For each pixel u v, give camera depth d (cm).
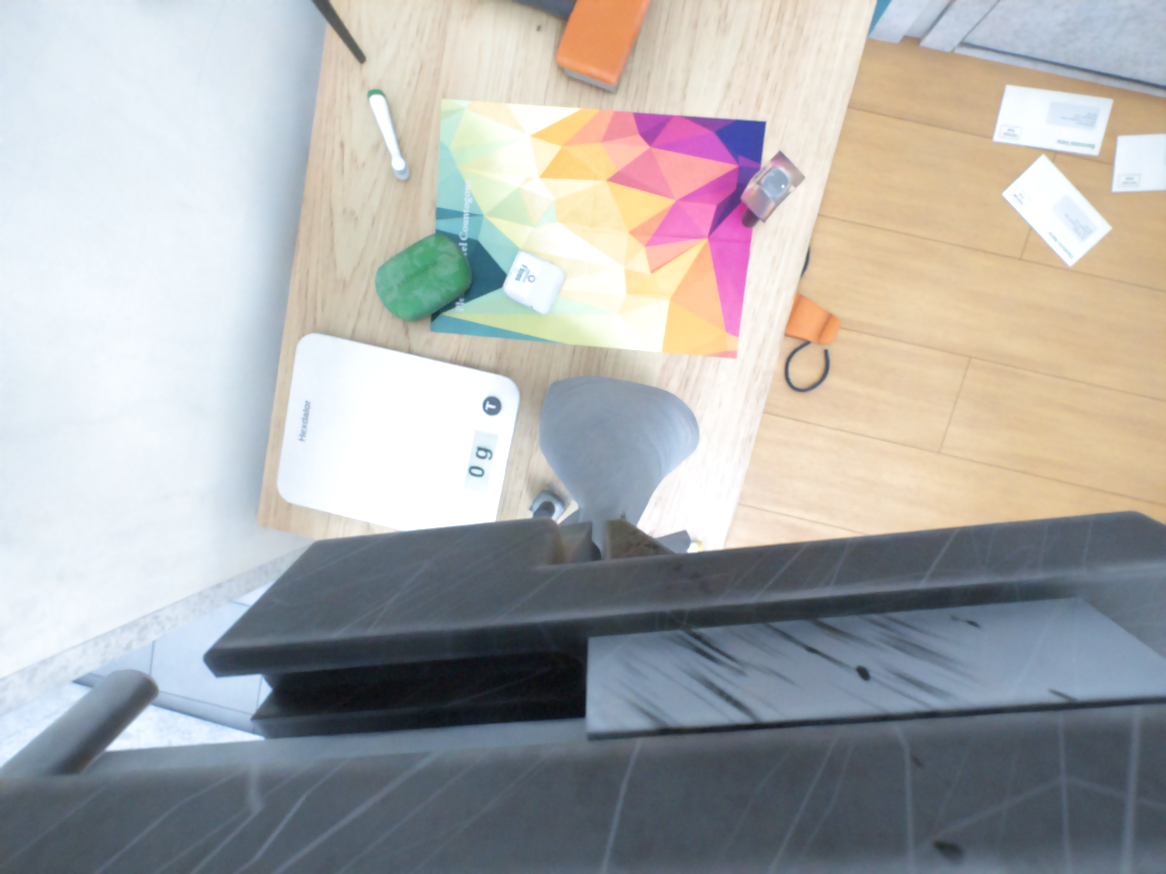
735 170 37.9
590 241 39.1
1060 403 93.8
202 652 109.7
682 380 40.2
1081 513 96.1
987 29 82.8
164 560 37.1
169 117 29.9
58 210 25.5
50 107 24.2
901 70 88.1
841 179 90.9
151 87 28.5
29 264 24.8
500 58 37.8
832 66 36.7
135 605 35.5
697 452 40.8
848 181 90.9
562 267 39.5
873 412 95.8
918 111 88.8
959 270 91.8
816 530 99.2
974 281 91.9
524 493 42.0
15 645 28.3
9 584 27.2
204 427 37.9
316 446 40.6
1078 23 78.3
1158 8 73.3
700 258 38.9
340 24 34.6
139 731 103.7
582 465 12.6
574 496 11.4
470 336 40.6
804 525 99.2
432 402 39.6
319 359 39.7
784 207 38.1
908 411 95.4
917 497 97.4
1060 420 94.2
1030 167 88.9
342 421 40.2
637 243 39.0
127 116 27.6
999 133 88.4
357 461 40.6
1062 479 95.5
